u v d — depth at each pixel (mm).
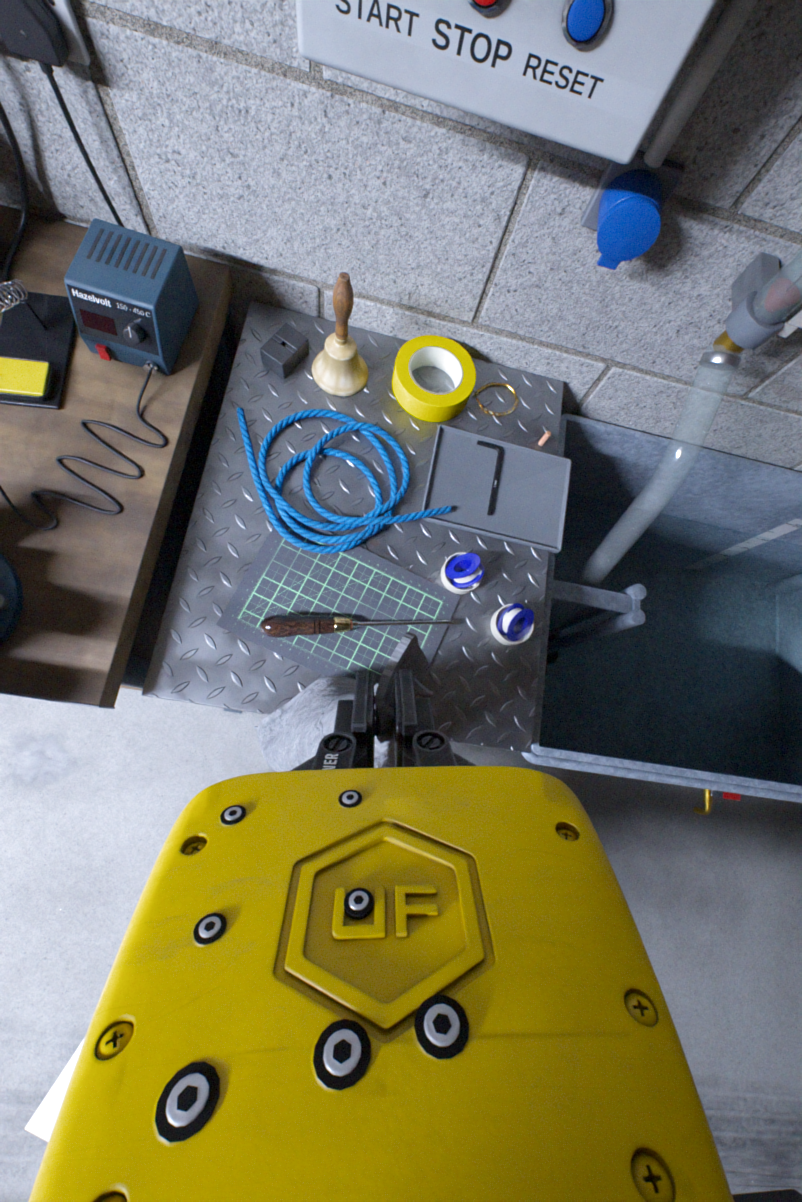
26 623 531
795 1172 1389
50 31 434
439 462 710
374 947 84
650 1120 65
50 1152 63
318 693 518
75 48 460
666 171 482
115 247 549
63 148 557
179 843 105
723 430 848
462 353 715
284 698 608
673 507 1054
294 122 501
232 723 1386
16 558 543
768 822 1601
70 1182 60
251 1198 57
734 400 778
